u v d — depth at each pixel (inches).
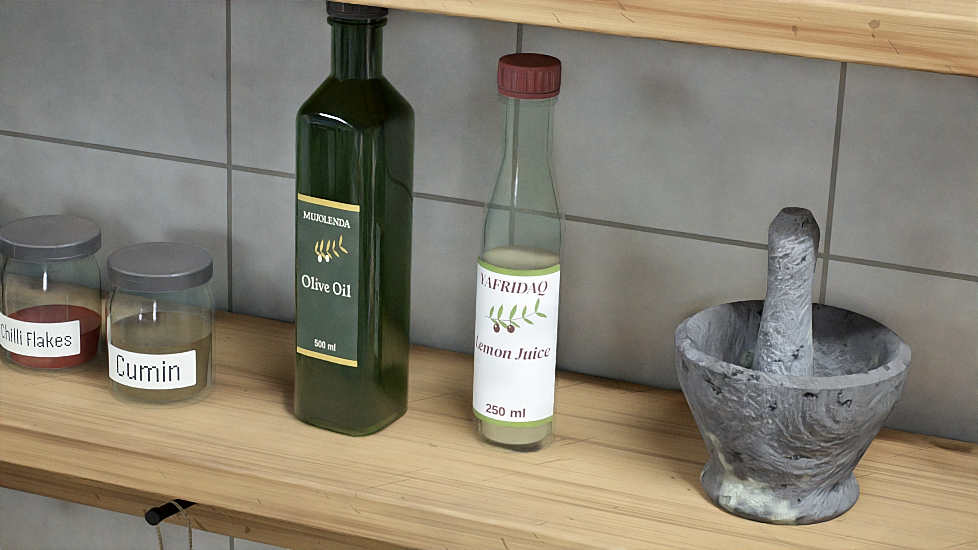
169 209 55.92
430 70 51.90
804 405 43.03
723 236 50.38
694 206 50.42
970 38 37.95
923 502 46.23
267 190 54.64
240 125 54.35
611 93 50.33
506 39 50.91
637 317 51.85
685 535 44.32
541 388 47.39
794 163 49.18
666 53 49.53
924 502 46.23
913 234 48.64
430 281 53.67
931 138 47.81
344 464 47.10
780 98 48.83
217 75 54.16
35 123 56.67
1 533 61.41
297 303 48.14
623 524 44.71
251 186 54.78
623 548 43.76
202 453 47.40
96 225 51.70
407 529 45.55
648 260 51.28
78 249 50.49
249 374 51.87
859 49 38.76
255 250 55.32
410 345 54.06
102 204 56.66
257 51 53.52
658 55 49.61
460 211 52.76
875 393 43.45
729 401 43.59
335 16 45.97
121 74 55.21
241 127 54.36
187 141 55.08
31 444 48.65
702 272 50.85
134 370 49.22
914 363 49.57
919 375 49.61
